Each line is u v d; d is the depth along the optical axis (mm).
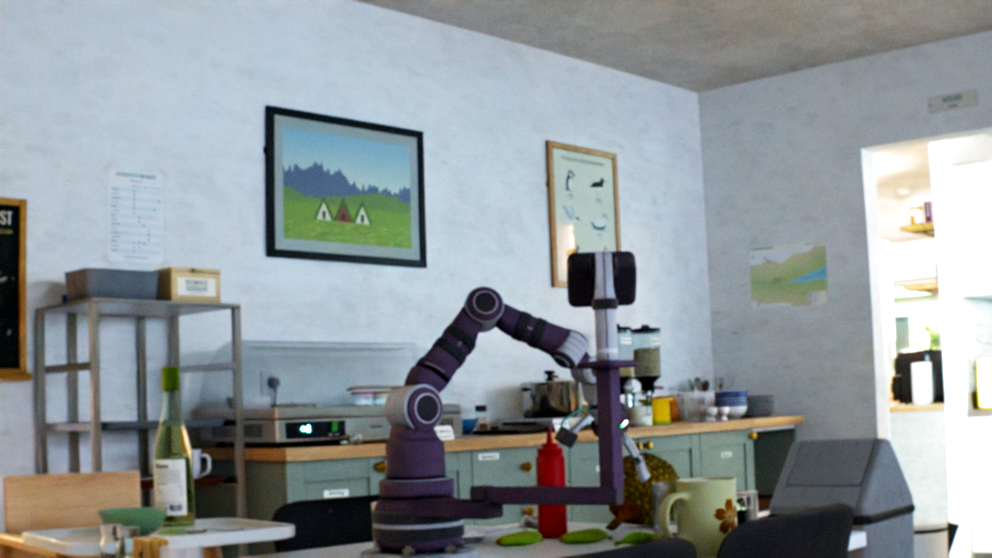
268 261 4116
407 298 4558
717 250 5956
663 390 5647
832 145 5532
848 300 5451
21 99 3490
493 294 1860
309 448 3493
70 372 3524
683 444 4829
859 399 5392
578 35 5039
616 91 5585
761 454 5606
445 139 4769
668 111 5869
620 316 5461
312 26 4331
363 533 2536
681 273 5827
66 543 1867
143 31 3818
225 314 3972
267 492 3510
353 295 4373
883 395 5383
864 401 5374
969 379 6355
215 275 3576
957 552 6296
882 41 5177
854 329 5424
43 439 3421
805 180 5627
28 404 3435
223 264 3983
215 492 3700
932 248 12228
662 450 4726
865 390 5373
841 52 5353
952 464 6349
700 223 5979
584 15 4771
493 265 4904
